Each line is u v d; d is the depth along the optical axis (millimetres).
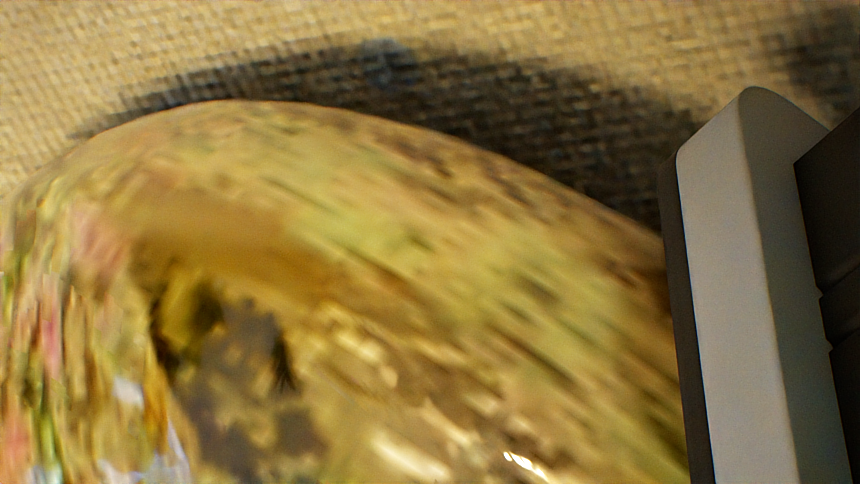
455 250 123
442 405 119
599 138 143
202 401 127
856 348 103
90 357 135
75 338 137
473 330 120
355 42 145
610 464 117
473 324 120
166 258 129
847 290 106
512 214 124
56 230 140
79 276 136
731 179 112
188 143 136
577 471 117
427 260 123
